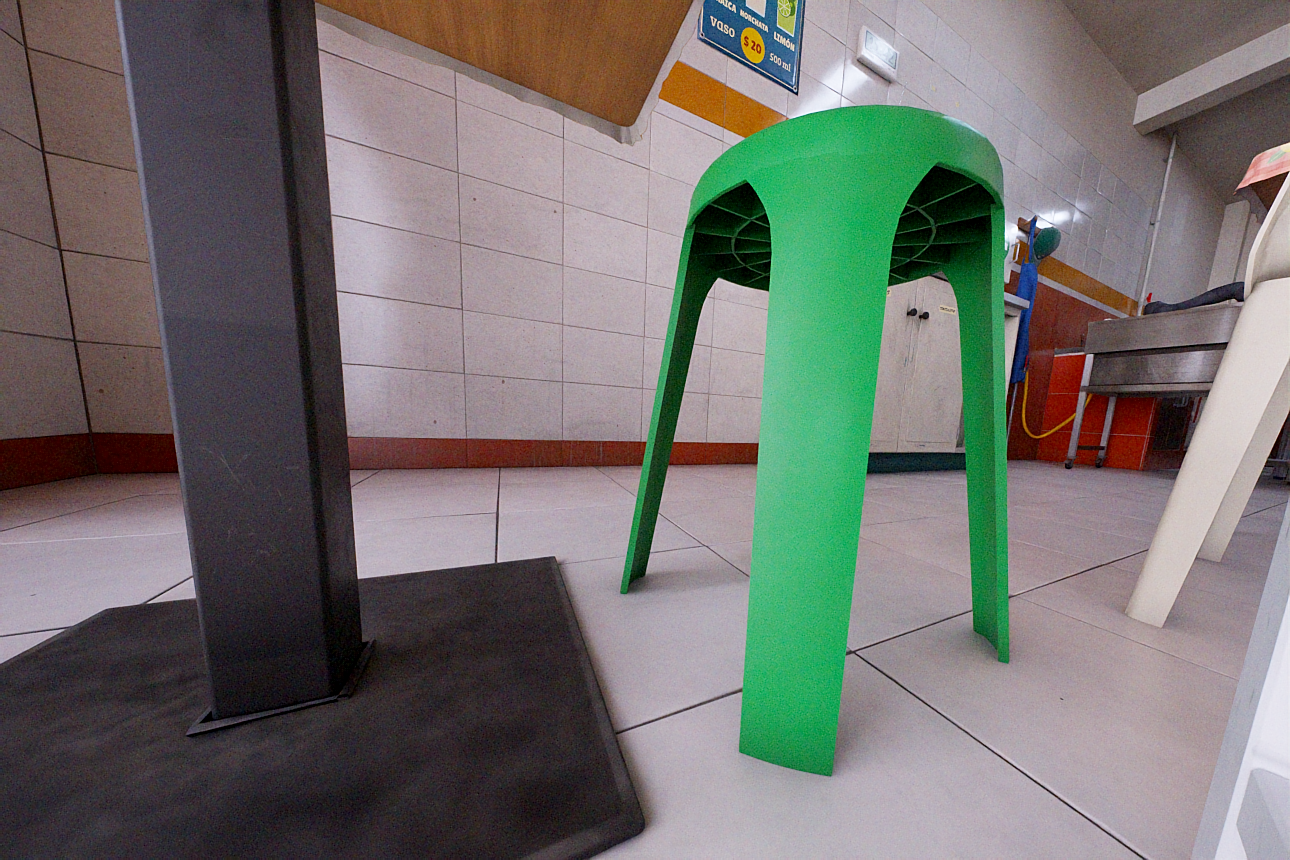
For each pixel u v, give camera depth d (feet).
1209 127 11.185
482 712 0.911
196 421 0.755
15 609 1.252
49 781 0.701
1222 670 1.289
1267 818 0.353
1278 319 1.457
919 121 0.848
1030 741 0.949
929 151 0.851
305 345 0.814
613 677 1.093
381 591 1.446
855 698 1.064
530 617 1.327
